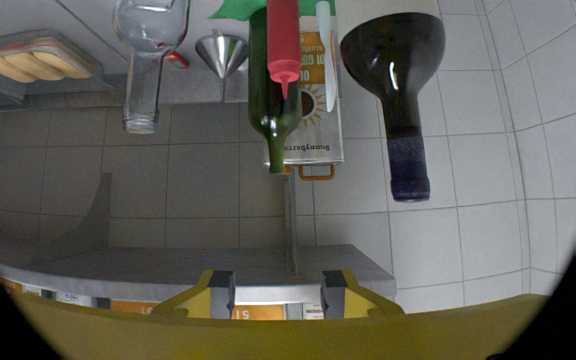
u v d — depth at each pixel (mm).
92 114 817
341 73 840
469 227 730
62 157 786
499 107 812
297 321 81
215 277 121
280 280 453
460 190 755
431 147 785
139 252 655
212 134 799
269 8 446
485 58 851
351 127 801
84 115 816
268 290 429
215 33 623
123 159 784
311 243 728
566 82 598
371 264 519
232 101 792
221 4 513
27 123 811
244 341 72
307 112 582
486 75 837
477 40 866
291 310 688
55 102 793
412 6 224
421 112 810
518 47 759
